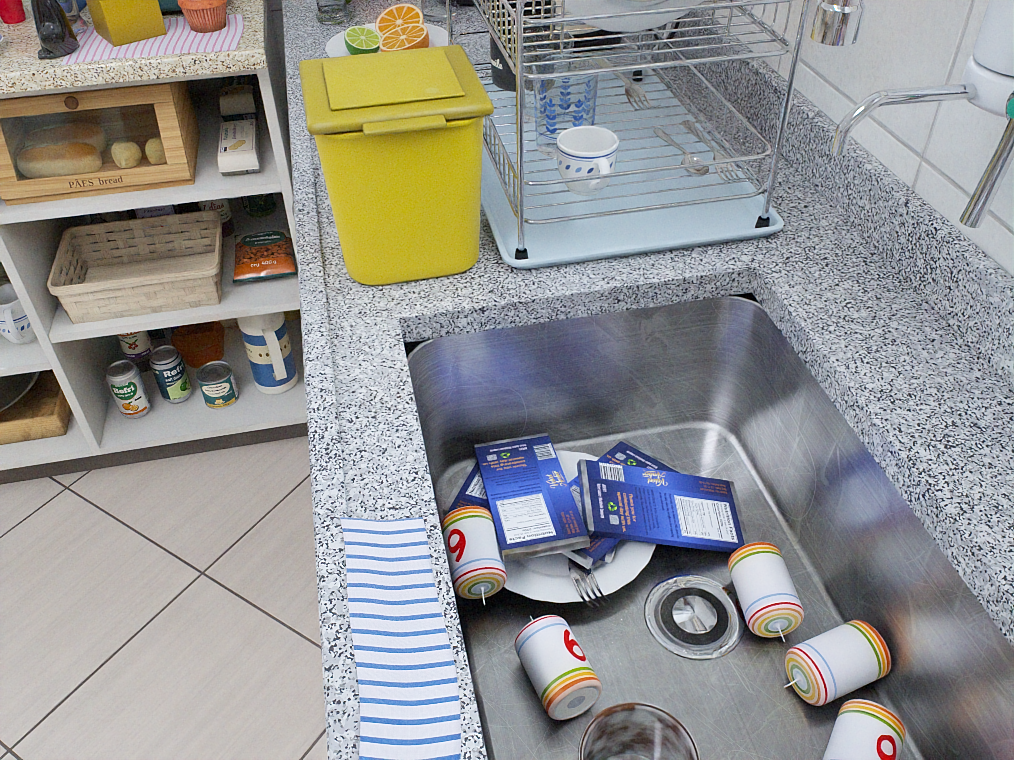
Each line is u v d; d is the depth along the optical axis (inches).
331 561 23.55
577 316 34.02
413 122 28.77
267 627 63.27
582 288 33.48
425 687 21.03
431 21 55.96
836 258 34.79
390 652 21.66
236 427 73.14
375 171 30.20
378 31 51.18
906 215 32.81
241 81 68.06
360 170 30.04
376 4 58.60
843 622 31.01
